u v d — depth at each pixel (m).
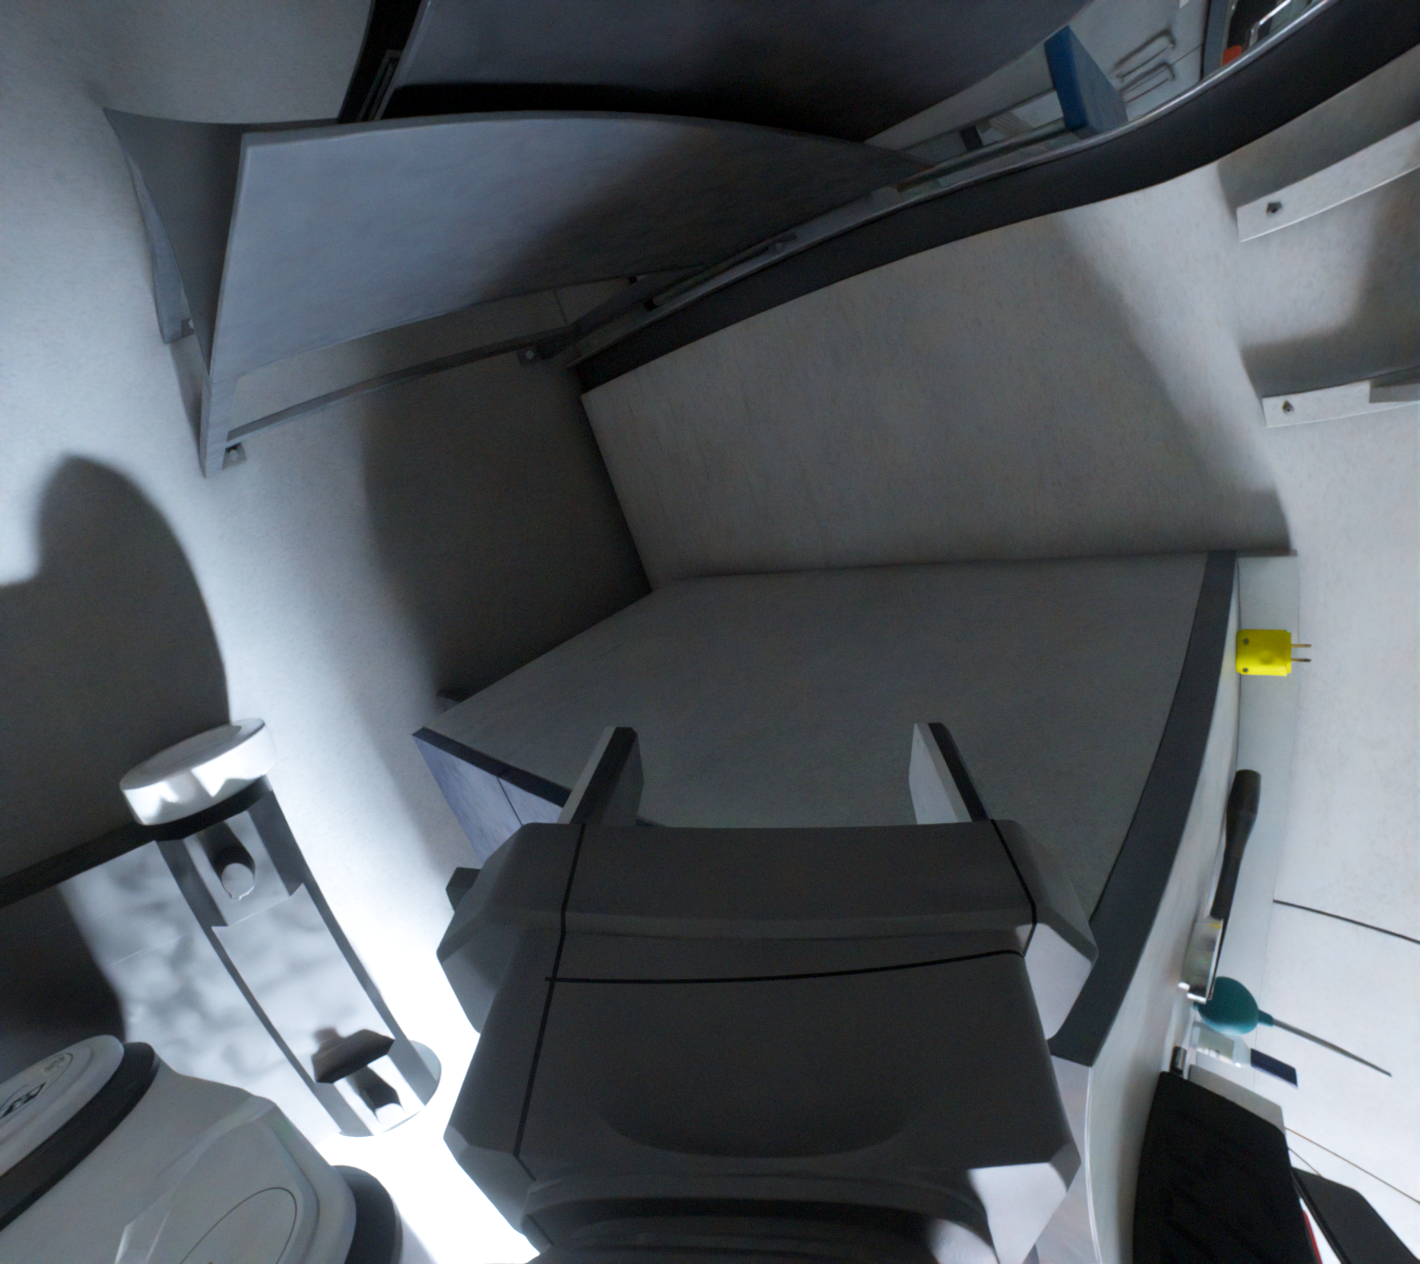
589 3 0.211
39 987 0.467
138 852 0.529
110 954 0.501
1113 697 0.377
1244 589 0.468
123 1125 0.396
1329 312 0.356
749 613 0.791
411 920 0.892
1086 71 0.545
